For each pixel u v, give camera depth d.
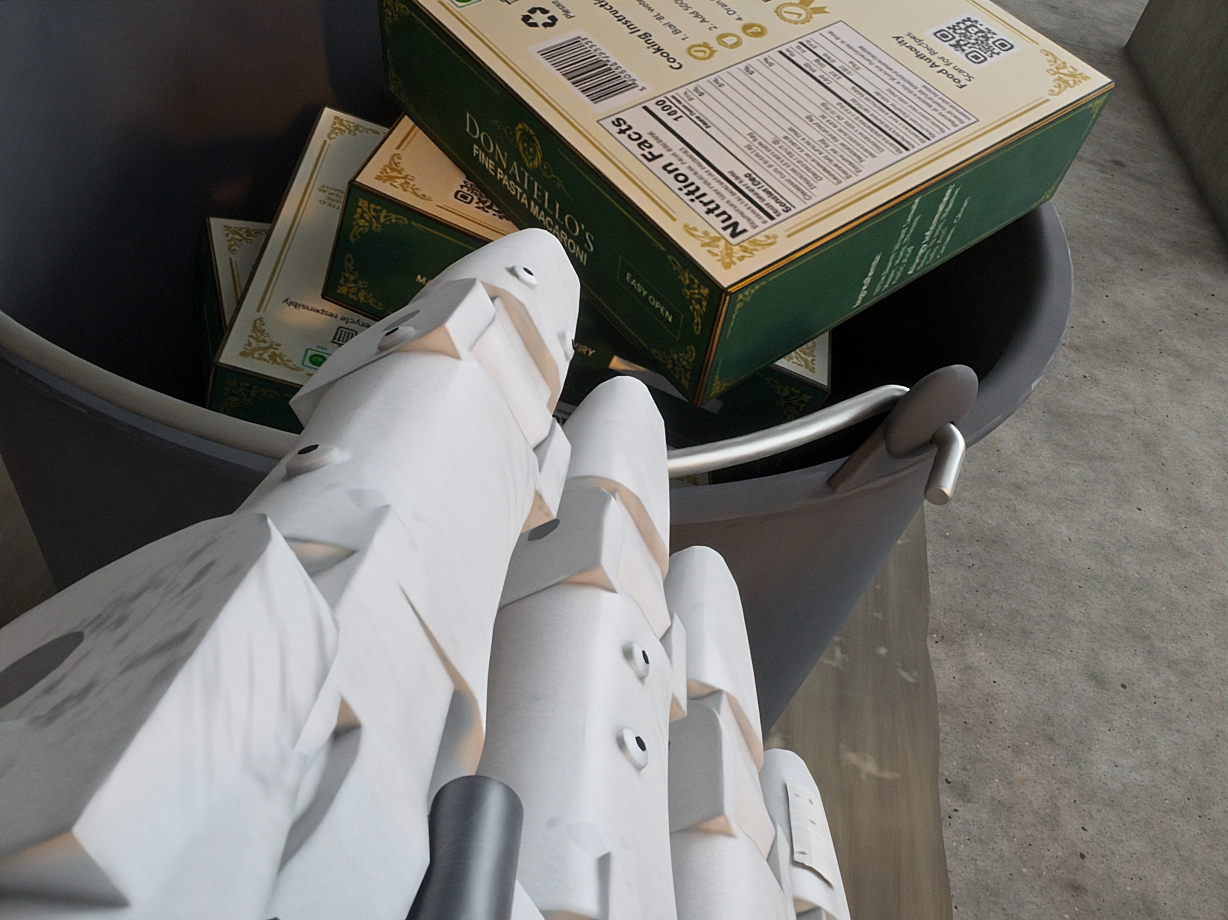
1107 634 1.430
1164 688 1.377
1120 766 1.274
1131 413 1.823
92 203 0.330
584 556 0.074
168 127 0.350
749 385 0.265
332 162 0.313
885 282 0.246
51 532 0.236
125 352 0.368
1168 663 1.411
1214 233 2.408
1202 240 2.371
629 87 0.231
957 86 0.244
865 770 0.456
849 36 0.252
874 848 0.430
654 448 0.105
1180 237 2.362
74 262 0.328
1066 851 1.176
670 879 0.056
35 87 0.292
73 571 0.241
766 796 0.105
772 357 0.234
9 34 0.277
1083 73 0.252
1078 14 3.428
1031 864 1.156
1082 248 2.239
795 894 0.092
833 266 0.220
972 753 1.249
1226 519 1.657
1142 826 1.217
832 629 0.278
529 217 0.247
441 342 0.061
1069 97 0.246
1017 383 0.218
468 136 0.252
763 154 0.222
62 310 0.325
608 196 0.215
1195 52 2.772
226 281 0.315
